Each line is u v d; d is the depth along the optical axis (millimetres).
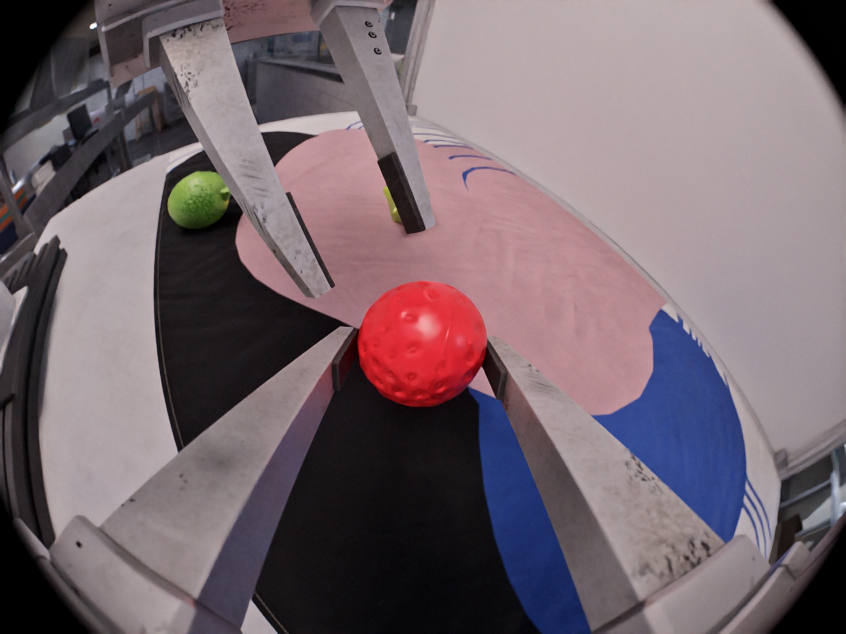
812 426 127
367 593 102
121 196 248
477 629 93
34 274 87
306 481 135
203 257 214
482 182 410
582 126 356
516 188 428
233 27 54
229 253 223
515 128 452
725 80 133
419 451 162
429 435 169
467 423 179
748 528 121
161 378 141
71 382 101
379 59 79
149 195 258
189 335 167
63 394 91
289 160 353
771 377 214
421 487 148
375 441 160
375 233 277
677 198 288
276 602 84
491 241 310
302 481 135
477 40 394
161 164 316
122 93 718
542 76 355
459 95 503
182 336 165
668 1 113
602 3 192
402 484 147
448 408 183
